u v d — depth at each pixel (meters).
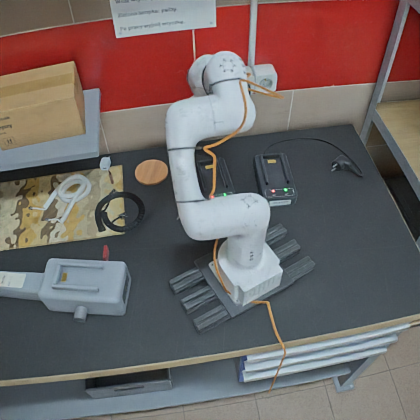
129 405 1.506
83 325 0.994
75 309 0.987
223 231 0.811
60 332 0.982
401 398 1.674
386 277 1.055
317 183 1.256
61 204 1.226
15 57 1.042
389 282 1.046
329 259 1.094
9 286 0.999
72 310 0.994
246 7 1.045
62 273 0.982
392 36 1.154
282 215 1.186
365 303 1.013
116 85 1.172
